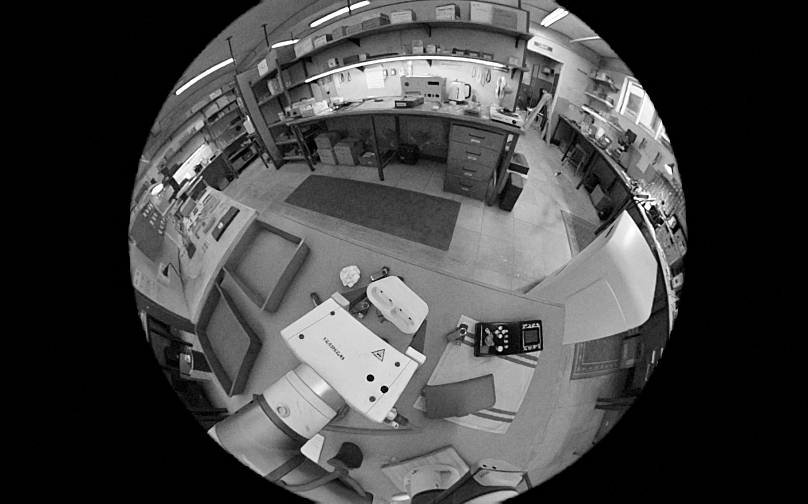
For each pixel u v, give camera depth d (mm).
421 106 1136
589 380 519
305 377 100
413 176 1903
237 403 174
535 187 1765
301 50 931
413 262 454
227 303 320
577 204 1594
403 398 265
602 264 353
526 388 238
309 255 481
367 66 1235
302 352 124
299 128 1739
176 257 434
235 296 393
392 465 145
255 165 2858
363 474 121
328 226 1540
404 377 138
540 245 1294
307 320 156
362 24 687
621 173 849
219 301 370
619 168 931
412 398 264
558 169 2073
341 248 490
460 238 1387
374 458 162
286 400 72
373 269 447
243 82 989
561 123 2262
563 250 1240
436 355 319
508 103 1137
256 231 537
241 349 291
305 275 442
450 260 1278
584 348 704
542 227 1407
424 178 1872
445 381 281
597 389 420
